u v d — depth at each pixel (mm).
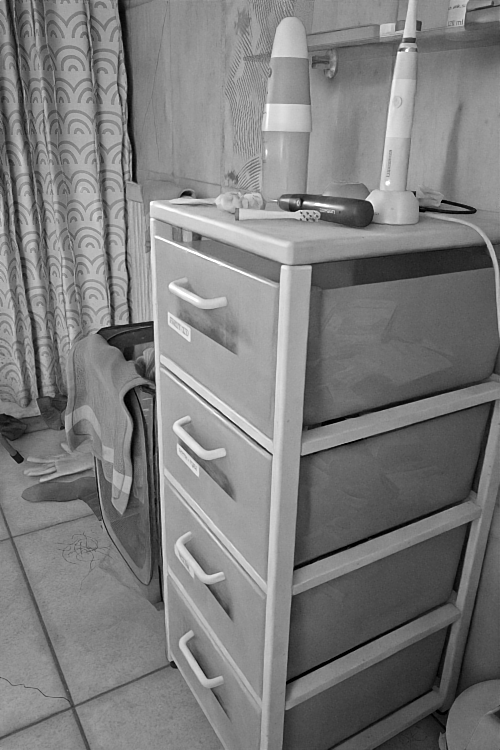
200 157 1504
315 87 1085
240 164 1367
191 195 1518
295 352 592
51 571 1340
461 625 953
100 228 1819
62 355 1953
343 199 636
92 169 1758
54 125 1698
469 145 831
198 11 1388
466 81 818
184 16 1448
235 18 1282
